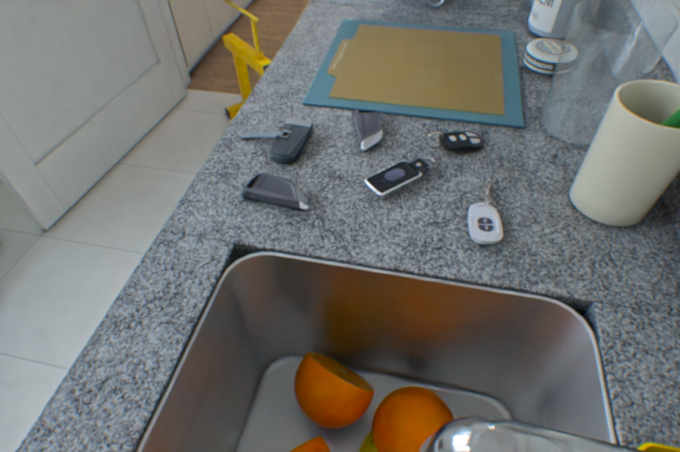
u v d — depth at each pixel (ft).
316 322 1.809
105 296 4.883
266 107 2.165
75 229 5.574
